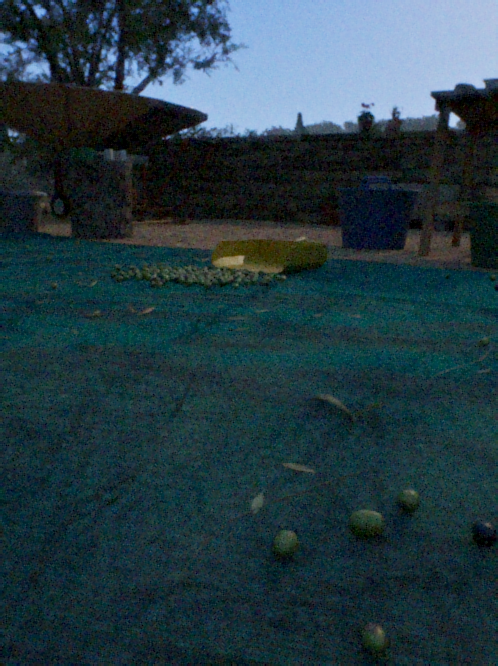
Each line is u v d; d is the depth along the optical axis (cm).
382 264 233.0
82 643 31.5
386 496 47.1
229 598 35.3
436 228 601.5
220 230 471.3
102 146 614.7
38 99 518.0
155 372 80.7
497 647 32.0
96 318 113.0
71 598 35.0
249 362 85.2
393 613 33.6
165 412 64.2
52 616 33.4
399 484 49.2
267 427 60.7
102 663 30.1
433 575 38.1
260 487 47.9
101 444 56.9
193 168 789.2
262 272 187.5
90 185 330.6
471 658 31.1
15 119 556.8
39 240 303.8
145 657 29.8
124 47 910.1
